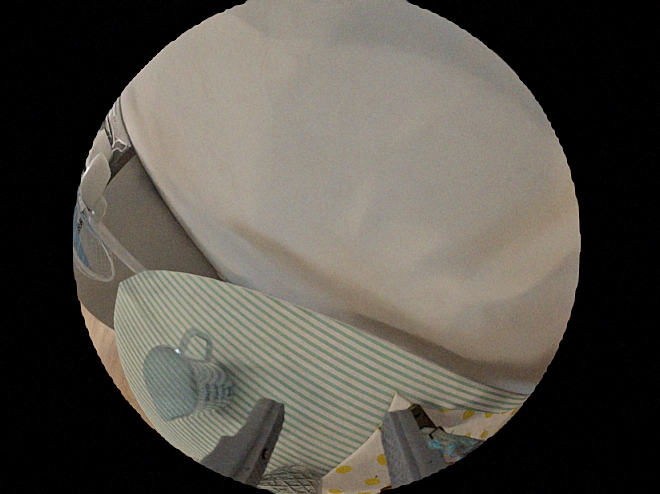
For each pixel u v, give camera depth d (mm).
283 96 127
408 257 183
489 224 113
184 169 327
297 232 261
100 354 795
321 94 113
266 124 155
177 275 276
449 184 113
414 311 248
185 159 293
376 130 115
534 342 148
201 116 188
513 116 61
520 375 212
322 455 162
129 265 459
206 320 245
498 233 112
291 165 178
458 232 133
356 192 162
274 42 93
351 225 195
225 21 81
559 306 99
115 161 428
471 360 265
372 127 115
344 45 81
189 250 915
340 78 99
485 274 142
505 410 154
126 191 518
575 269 70
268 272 480
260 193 241
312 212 213
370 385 208
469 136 85
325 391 206
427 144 104
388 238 180
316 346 232
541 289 110
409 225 156
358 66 89
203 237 666
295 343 234
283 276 434
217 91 149
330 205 190
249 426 59
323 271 304
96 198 279
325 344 233
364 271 243
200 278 275
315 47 88
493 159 85
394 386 205
